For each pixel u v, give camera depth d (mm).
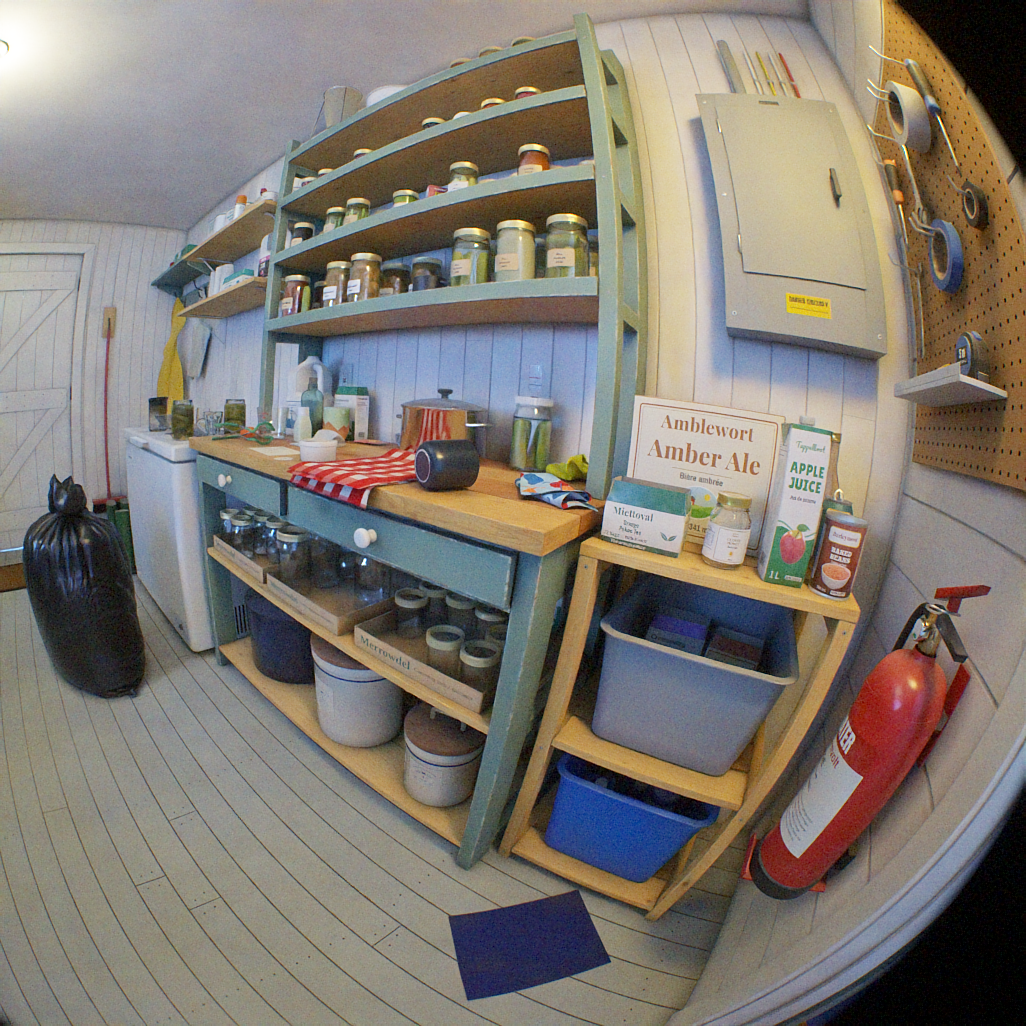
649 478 695
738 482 586
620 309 702
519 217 917
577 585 652
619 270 683
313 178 1322
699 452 629
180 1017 228
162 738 1070
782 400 682
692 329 800
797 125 418
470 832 733
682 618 783
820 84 352
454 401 1062
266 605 1339
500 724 661
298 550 1483
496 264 870
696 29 513
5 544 2096
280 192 1360
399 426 1420
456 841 772
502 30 827
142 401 2777
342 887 687
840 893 155
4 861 387
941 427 309
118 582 1260
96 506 2593
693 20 501
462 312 1025
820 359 605
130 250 2410
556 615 1005
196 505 1471
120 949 341
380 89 999
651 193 788
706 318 772
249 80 1085
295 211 1398
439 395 1298
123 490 2775
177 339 2831
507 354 1130
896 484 501
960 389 199
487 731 687
